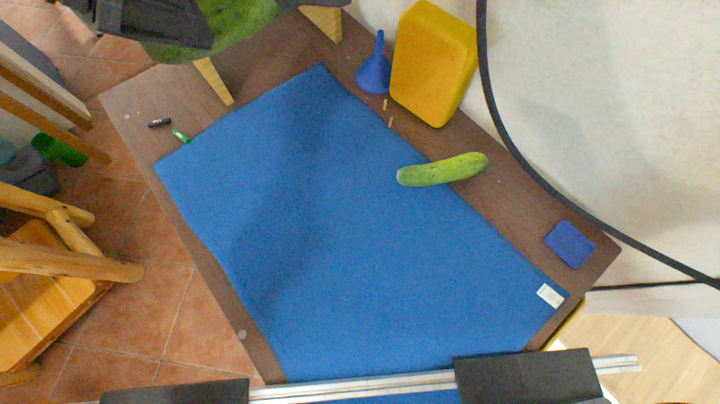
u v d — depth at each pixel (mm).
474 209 494
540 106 464
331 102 581
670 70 316
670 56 309
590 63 372
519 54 440
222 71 613
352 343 414
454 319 428
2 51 1115
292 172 521
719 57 282
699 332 1102
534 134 504
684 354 1082
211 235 475
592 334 1107
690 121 328
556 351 390
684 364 1070
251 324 425
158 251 1219
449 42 395
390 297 439
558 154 490
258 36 654
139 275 1153
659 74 325
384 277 451
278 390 376
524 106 487
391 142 545
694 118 324
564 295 441
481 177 520
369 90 586
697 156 342
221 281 448
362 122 563
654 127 359
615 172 431
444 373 385
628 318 1129
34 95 1202
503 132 150
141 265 1180
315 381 394
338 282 448
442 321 427
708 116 314
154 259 1206
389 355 409
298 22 672
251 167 524
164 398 367
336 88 596
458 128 561
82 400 1016
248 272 452
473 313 432
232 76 608
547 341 491
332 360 406
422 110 538
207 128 556
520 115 504
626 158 407
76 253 905
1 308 990
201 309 1132
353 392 376
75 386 1031
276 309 431
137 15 176
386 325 425
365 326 424
